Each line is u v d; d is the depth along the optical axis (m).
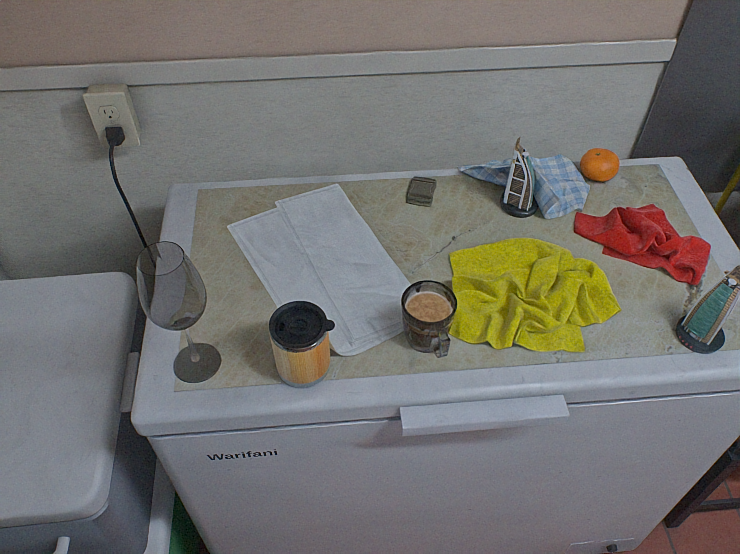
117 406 1.131
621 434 1.086
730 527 1.663
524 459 1.126
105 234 1.450
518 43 1.188
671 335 1.003
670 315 1.028
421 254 1.109
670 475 1.241
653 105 1.305
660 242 1.081
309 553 1.387
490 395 0.944
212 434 0.963
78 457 1.048
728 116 1.344
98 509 1.037
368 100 1.250
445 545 1.427
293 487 1.127
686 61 1.235
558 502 1.294
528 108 1.298
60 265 1.511
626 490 1.279
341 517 1.250
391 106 1.265
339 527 1.289
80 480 1.024
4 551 1.107
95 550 1.152
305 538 1.318
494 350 0.982
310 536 1.312
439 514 1.285
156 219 1.430
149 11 1.081
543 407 0.944
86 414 1.097
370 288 1.056
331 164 1.359
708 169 1.451
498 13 1.140
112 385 1.135
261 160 1.335
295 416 0.935
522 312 0.993
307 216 1.164
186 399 0.927
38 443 1.063
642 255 1.108
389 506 1.231
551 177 1.212
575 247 1.122
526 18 1.152
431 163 1.382
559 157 1.269
